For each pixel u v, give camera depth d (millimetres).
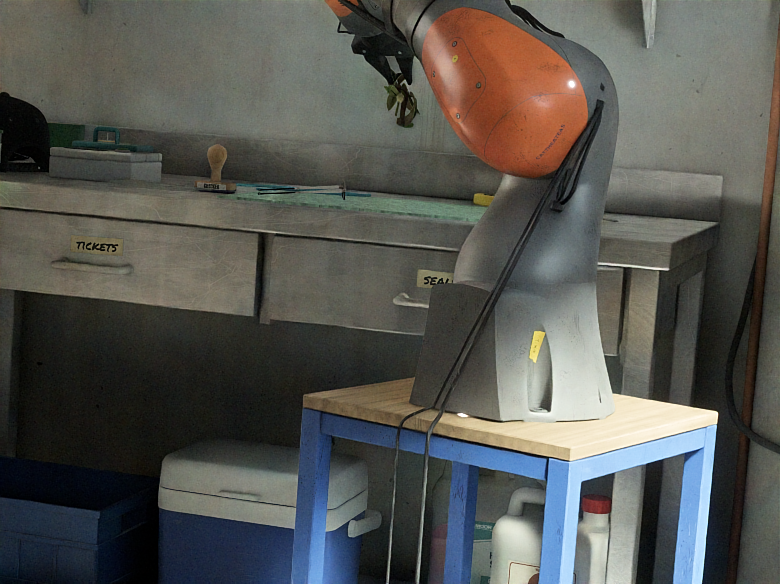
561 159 2038
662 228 2717
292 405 3254
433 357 2040
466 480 2372
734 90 2972
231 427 3294
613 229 2610
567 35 3046
